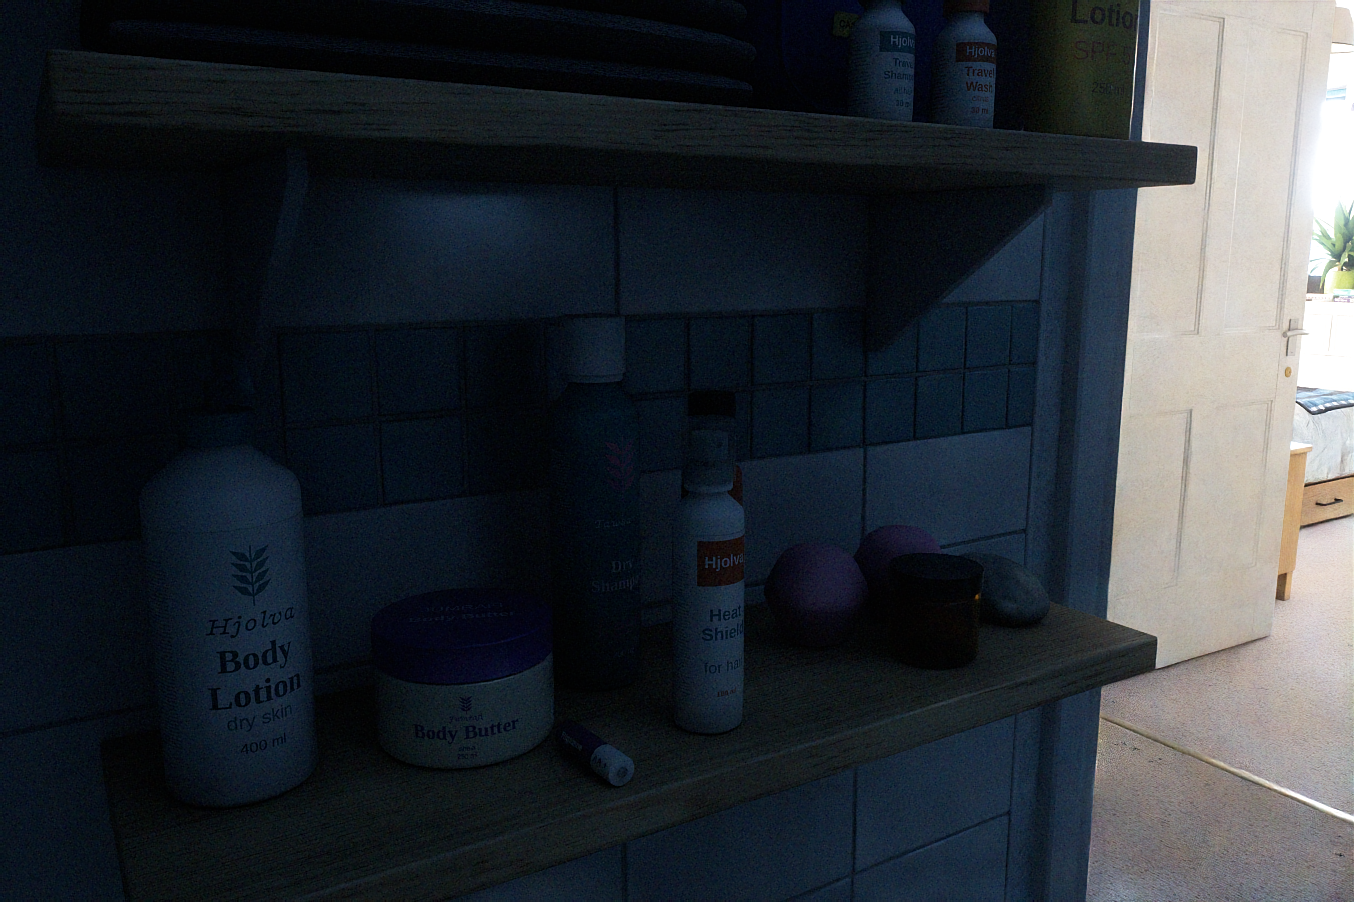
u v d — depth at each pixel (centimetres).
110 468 51.5
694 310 67.7
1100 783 252.2
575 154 42.8
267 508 45.3
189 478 44.5
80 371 50.2
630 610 59.0
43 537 50.4
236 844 43.7
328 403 56.5
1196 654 328.1
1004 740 90.6
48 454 50.0
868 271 74.6
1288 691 304.8
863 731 54.5
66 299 49.5
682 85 44.4
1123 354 90.8
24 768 51.5
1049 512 90.4
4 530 49.6
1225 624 333.3
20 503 49.7
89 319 50.1
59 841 52.8
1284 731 279.4
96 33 42.8
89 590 51.8
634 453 57.9
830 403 74.8
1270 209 314.1
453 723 49.3
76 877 53.5
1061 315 87.5
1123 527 302.8
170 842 43.8
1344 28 492.1
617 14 43.3
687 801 49.1
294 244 54.4
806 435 74.4
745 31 55.7
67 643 51.7
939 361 79.8
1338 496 493.1
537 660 51.5
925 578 61.0
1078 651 64.7
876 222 73.5
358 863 42.3
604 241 63.7
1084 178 57.3
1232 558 331.8
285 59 36.7
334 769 50.1
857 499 77.5
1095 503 90.7
